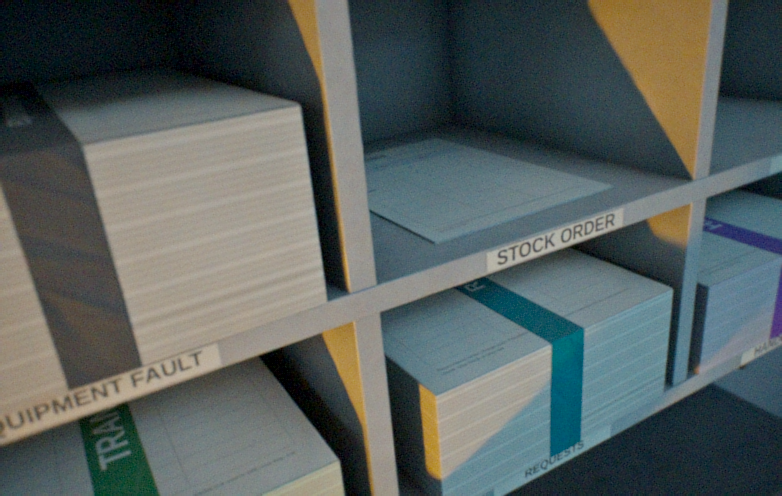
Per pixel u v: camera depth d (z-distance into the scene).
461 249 0.370
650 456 0.697
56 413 0.271
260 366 0.447
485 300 0.474
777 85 0.642
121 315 0.270
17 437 0.266
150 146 0.256
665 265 0.486
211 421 0.395
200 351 0.296
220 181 0.275
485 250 0.366
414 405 0.402
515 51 0.566
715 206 0.643
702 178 0.449
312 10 0.279
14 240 0.241
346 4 0.283
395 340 0.434
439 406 0.378
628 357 0.464
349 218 0.316
